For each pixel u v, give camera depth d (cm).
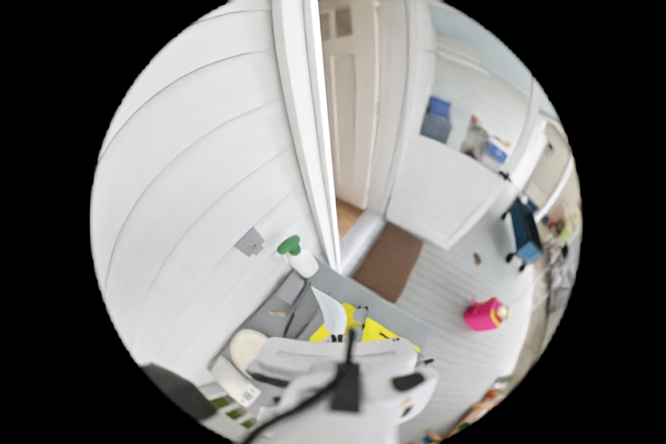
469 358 57.8
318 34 11.3
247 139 21.4
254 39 8.3
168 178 12.2
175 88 5.3
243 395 20.6
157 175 10.2
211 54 5.5
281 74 16.7
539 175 105.4
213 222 23.1
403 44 34.8
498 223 141.2
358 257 134.5
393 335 39.5
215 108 13.2
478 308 74.4
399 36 30.7
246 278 37.9
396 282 116.7
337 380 6.1
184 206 16.4
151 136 6.3
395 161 104.9
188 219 17.7
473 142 234.2
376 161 117.8
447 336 80.1
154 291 11.9
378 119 89.0
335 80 75.2
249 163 24.3
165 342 11.2
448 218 105.8
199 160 15.9
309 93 22.0
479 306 75.7
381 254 133.6
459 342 72.6
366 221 156.9
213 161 18.1
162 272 14.2
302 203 45.7
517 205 103.6
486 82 96.5
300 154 31.5
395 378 6.6
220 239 25.7
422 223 129.5
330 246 73.2
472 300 92.5
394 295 109.9
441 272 117.3
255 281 41.8
